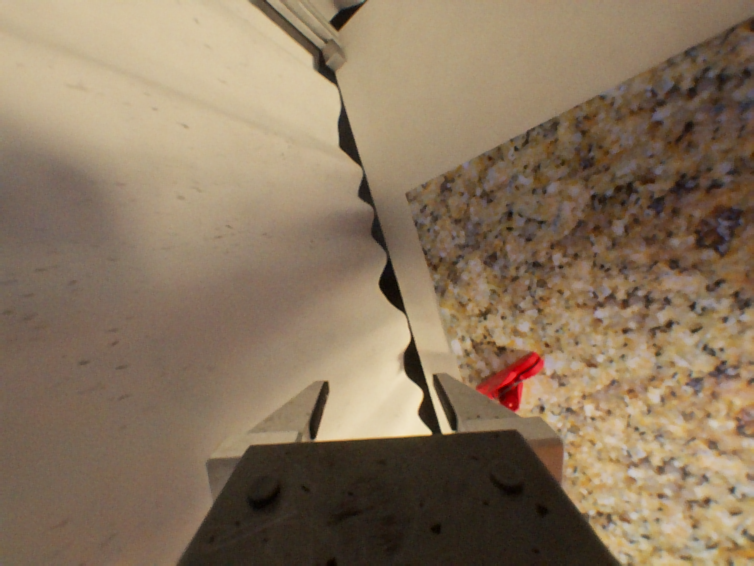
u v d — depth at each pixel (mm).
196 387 201
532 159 325
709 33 244
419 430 438
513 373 335
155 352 188
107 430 159
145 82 213
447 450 60
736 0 234
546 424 79
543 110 316
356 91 452
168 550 155
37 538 122
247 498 52
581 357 321
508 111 336
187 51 269
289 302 292
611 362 306
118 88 194
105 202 174
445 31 365
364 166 460
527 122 326
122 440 158
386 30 411
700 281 262
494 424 81
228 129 263
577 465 335
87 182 166
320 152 377
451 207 385
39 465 136
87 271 158
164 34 252
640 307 287
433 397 437
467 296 386
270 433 83
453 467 55
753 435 254
